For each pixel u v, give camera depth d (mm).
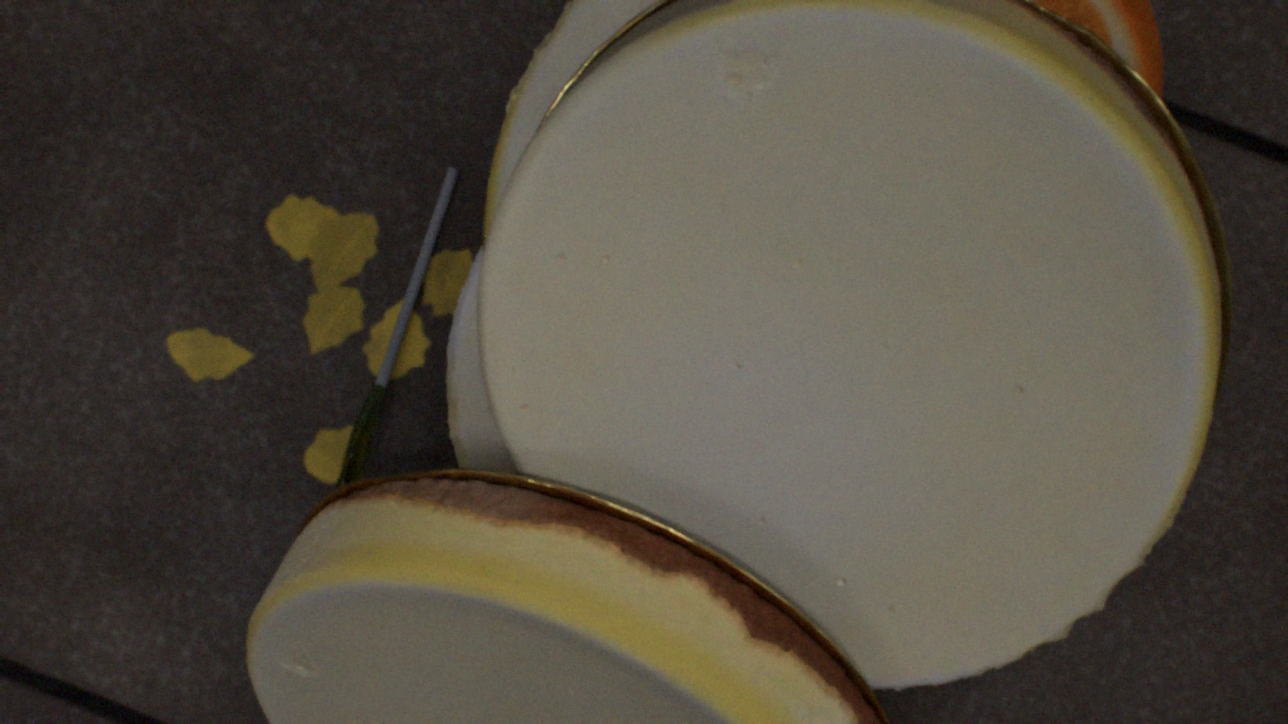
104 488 628
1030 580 478
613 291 471
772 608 480
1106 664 625
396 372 628
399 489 498
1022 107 430
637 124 451
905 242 449
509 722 512
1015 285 448
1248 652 625
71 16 640
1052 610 479
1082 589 475
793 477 481
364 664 518
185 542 627
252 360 632
